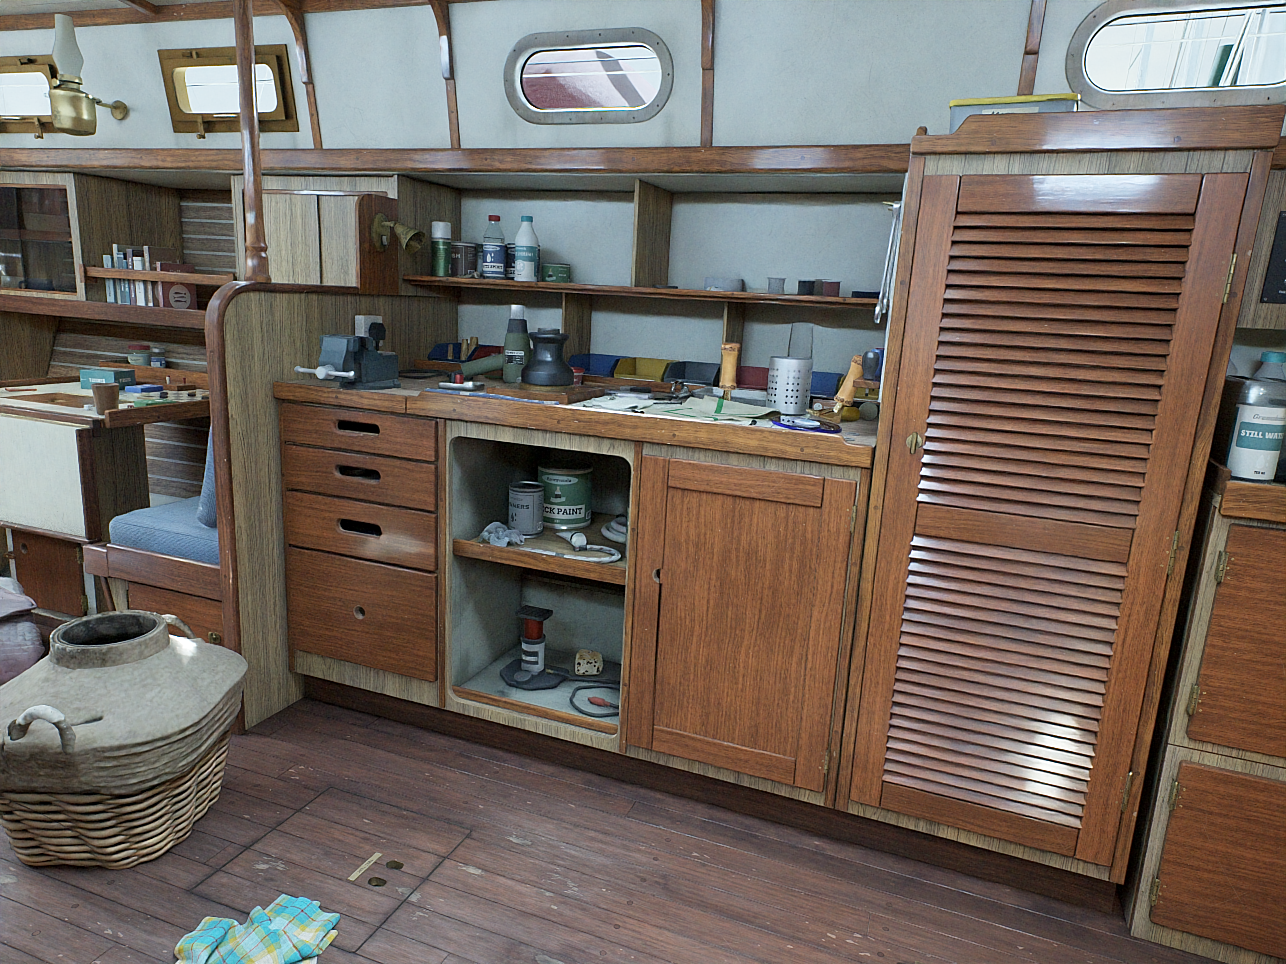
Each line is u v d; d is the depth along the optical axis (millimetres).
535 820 1870
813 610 1716
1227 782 1504
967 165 1482
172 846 1732
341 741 2147
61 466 2412
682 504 1782
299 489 2147
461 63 2235
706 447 1729
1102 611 1523
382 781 1986
